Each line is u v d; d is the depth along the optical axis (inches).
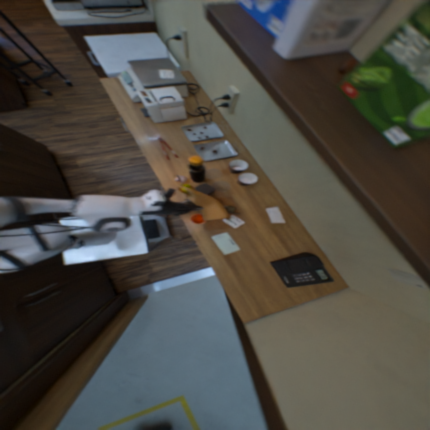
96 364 27.03
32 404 21.76
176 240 57.50
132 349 48.31
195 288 54.06
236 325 23.89
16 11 78.47
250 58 10.27
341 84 9.82
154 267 54.61
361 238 19.11
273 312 24.44
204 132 31.47
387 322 18.77
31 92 67.72
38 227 16.95
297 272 24.69
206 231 26.68
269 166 28.18
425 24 6.37
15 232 15.69
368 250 19.15
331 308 23.09
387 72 7.93
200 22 23.63
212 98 33.21
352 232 19.82
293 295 25.31
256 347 19.52
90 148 63.60
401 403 11.86
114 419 43.99
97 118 67.30
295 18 8.63
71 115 66.60
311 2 7.77
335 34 9.60
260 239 27.13
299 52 10.11
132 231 31.49
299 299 25.24
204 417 45.75
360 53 10.87
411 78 7.39
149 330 49.90
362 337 17.65
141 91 26.75
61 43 75.83
